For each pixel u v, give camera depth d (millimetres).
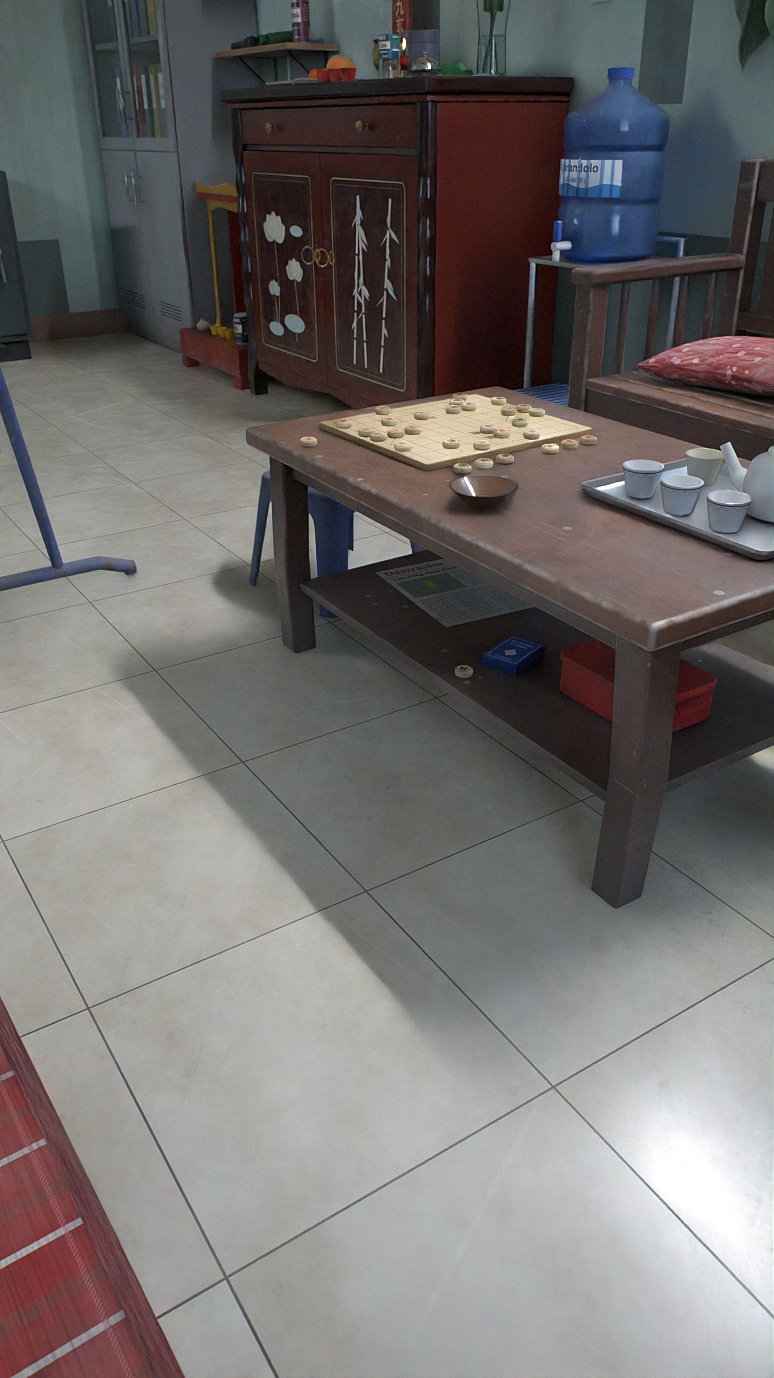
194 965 1322
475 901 1424
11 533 2733
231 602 2323
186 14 4086
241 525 2767
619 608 1191
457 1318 928
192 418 3780
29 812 1621
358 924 1386
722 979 1289
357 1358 899
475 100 2780
